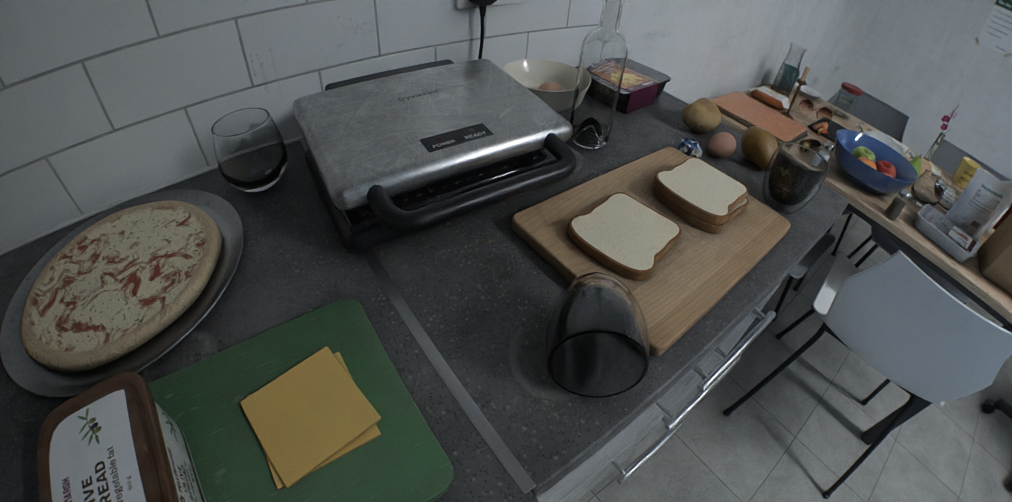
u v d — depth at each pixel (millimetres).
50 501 163
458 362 366
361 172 393
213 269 394
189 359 327
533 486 294
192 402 290
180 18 403
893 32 2144
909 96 2221
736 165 673
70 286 340
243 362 324
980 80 1832
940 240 867
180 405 286
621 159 641
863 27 2134
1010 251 737
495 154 459
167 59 420
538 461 309
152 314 336
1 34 272
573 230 462
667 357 390
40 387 267
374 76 542
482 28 675
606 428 334
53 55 323
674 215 522
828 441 1236
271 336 347
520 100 527
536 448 317
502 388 353
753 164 685
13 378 259
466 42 698
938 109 2099
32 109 333
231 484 252
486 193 408
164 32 400
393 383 333
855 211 1051
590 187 547
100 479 182
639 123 741
